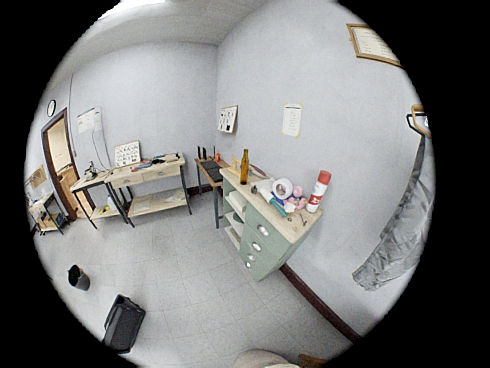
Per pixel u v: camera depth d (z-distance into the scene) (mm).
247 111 998
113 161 1171
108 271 561
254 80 781
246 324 453
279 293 700
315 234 593
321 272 506
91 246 683
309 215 509
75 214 886
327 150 467
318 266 541
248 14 351
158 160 1222
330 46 161
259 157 1012
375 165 230
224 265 1026
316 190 478
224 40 877
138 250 992
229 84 1131
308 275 615
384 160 179
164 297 604
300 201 523
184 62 1043
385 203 181
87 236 766
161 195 1666
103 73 456
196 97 1418
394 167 130
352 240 341
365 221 283
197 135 1709
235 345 255
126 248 952
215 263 1042
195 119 1577
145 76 896
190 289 747
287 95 581
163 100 1218
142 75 863
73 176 1365
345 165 386
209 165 1485
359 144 292
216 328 416
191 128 1614
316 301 451
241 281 863
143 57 699
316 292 496
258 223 646
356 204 341
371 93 134
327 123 421
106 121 875
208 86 1404
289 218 502
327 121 417
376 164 224
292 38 302
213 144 1906
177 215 1647
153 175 1175
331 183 478
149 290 615
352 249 329
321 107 418
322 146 489
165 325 339
